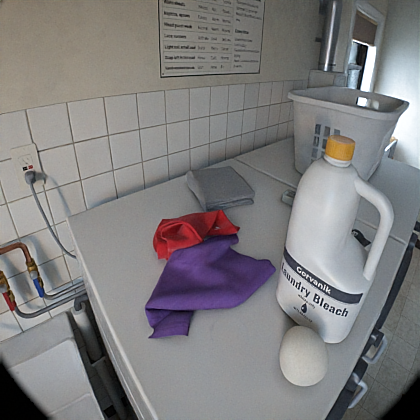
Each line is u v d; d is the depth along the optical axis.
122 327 0.392
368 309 0.430
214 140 1.089
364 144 0.724
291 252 0.384
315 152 1.137
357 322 0.408
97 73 0.676
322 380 0.327
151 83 0.802
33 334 0.731
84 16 0.601
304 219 0.345
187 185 0.825
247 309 0.435
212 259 0.506
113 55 0.690
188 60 0.867
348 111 0.697
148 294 0.453
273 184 0.855
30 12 0.511
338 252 0.351
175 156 0.967
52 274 0.760
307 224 0.343
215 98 1.016
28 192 0.641
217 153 1.130
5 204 0.605
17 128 0.576
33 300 0.735
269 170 0.954
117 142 0.786
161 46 0.780
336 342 0.368
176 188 0.805
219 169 0.856
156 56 0.783
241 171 0.937
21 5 0.490
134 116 0.798
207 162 1.103
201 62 0.907
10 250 0.601
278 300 0.439
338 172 0.324
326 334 0.365
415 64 2.135
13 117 0.562
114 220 0.644
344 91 1.170
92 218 0.646
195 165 1.058
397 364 1.442
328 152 0.335
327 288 0.341
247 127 1.221
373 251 0.321
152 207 0.704
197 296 0.427
